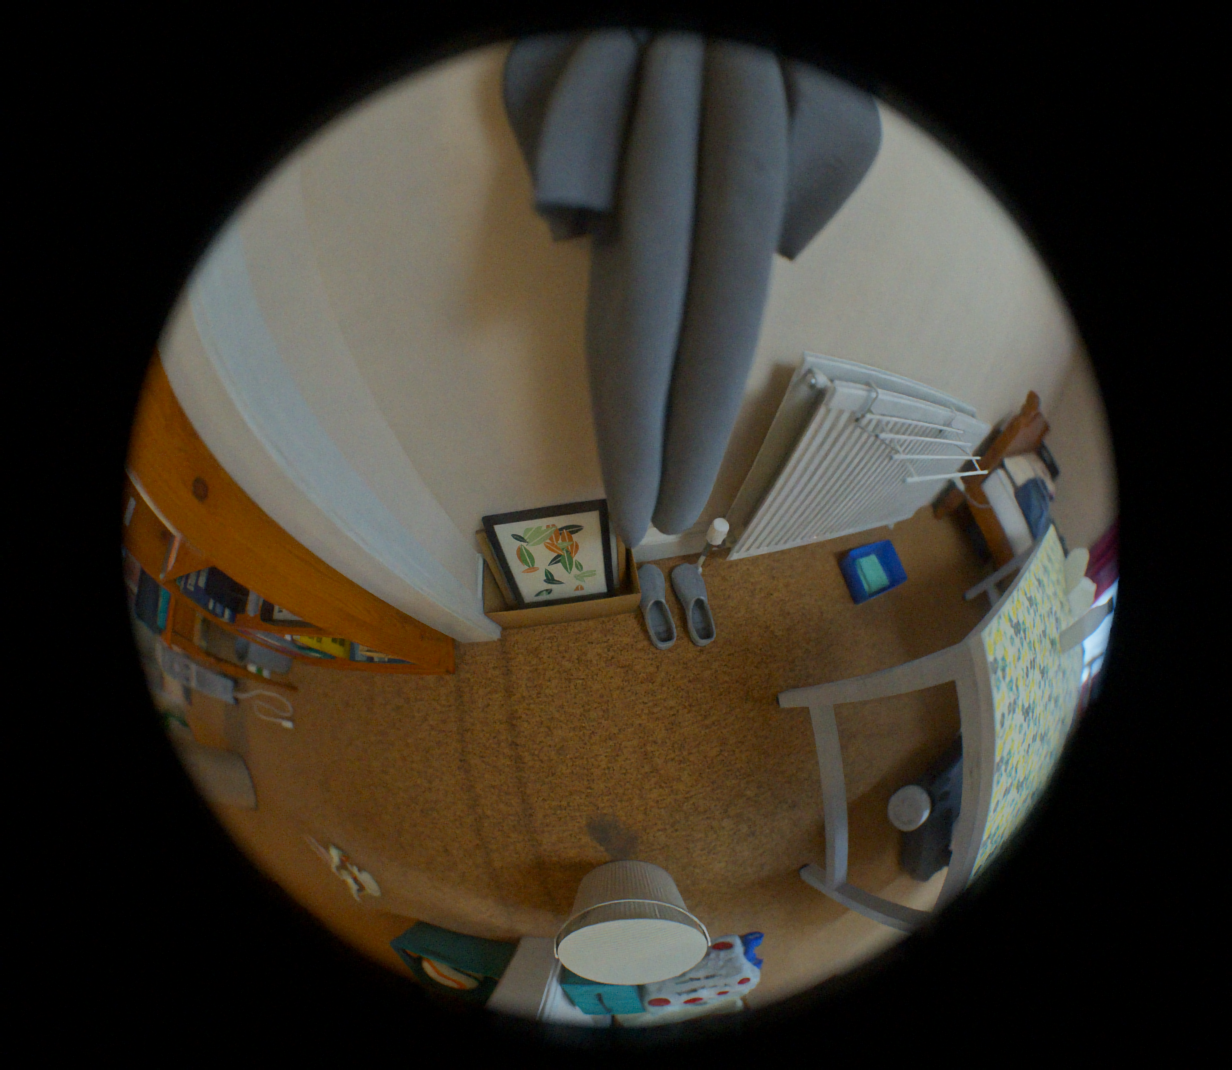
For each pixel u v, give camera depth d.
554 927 0.324
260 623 0.375
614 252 0.229
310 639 0.542
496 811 0.572
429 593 0.510
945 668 0.242
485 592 0.768
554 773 0.658
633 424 0.320
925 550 1.044
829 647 0.844
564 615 0.831
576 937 0.191
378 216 0.142
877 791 0.525
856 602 0.909
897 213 0.148
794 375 0.433
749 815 0.572
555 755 0.687
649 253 0.177
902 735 0.623
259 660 0.507
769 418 0.575
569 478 0.639
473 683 0.781
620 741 0.717
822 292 0.327
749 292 0.202
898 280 0.268
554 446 0.555
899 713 0.674
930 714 0.636
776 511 0.652
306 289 0.149
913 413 0.403
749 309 0.216
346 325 0.246
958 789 0.293
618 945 0.179
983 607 0.842
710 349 0.258
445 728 0.695
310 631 0.399
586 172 0.125
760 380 0.488
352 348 0.279
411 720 0.690
